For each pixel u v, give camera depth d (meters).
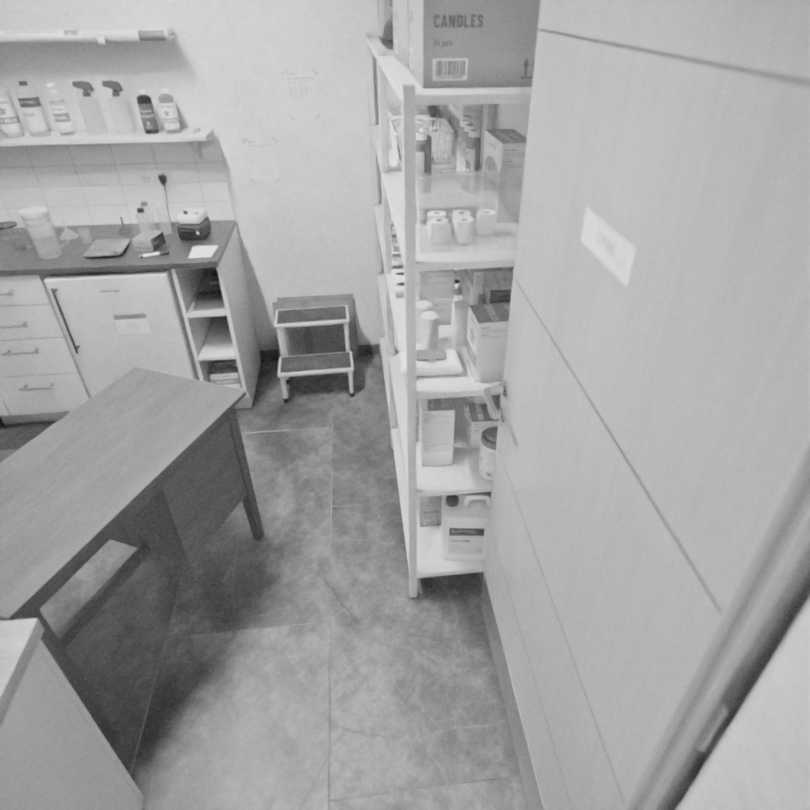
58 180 2.974
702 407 0.683
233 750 1.814
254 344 3.514
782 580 0.614
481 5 1.251
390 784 1.736
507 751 1.811
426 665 2.041
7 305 2.729
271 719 1.891
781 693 0.616
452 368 1.764
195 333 3.018
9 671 1.077
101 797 1.379
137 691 1.966
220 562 2.408
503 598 1.827
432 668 2.032
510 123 1.969
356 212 3.253
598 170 0.922
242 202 3.150
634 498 0.875
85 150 2.910
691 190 0.675
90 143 2.710
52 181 2.974
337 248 3.359
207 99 2.852
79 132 2.824
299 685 1.983
